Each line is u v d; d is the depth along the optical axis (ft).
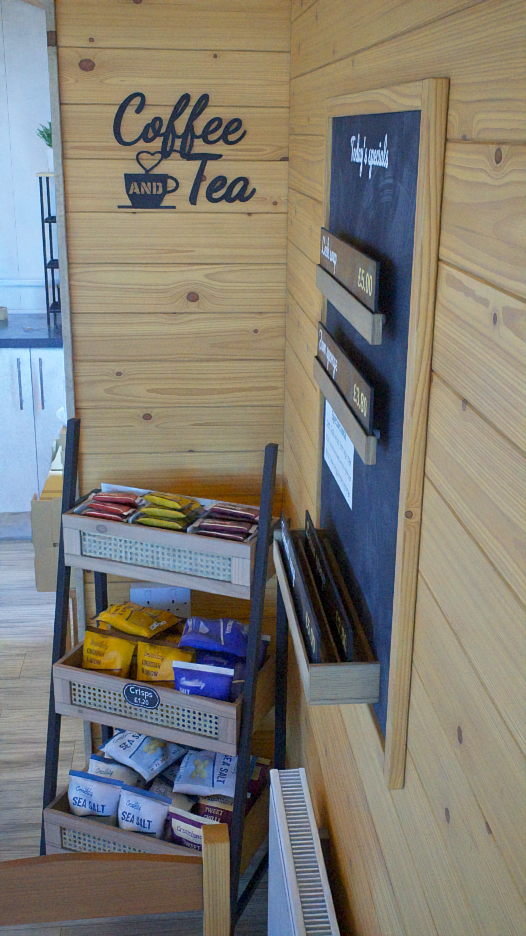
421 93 3.145
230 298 7.479
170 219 7.257
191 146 7.096
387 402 3.844
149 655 7.234
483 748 2.839
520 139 2.452
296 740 7.382
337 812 5.510
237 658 7.249
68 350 7.436
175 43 6.890
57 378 13.648
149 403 7.673
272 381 7.711
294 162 6.880
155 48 6.892
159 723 7.077
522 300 2.468
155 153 7.088
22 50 14.067
